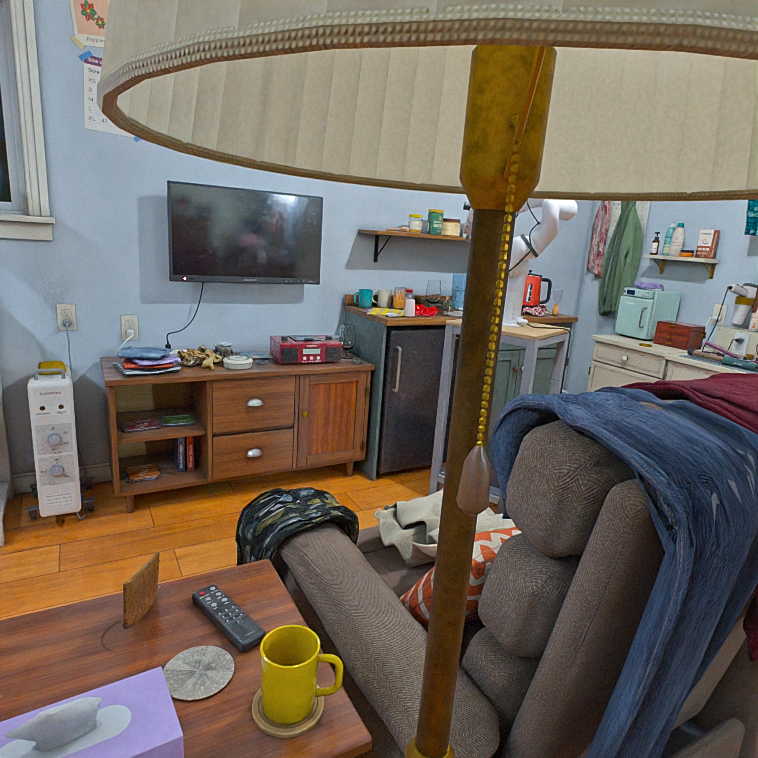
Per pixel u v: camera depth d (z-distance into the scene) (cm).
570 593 66.0
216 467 244.7
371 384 278.3
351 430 275.7
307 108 39.8
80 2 213.3
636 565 62.1
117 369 229.1
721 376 99.7
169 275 245.1
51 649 82.5
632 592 64.8
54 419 207.1
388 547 142.4
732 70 34.2
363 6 11.6
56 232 228.9
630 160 40.6
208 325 269.1
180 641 86.0
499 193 27.2
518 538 77.5
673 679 68.0
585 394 80.7
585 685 70.2
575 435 67.7
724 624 69.3
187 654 82.9
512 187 25.1
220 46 13.0
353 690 88.8
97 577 192.8
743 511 60.8
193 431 239.1
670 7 10.4
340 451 275.0
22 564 196.9
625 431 66.0
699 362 264.9
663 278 333.3
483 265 28.7
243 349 280.8
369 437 283.9
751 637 84.4
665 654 63.7
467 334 30.0
